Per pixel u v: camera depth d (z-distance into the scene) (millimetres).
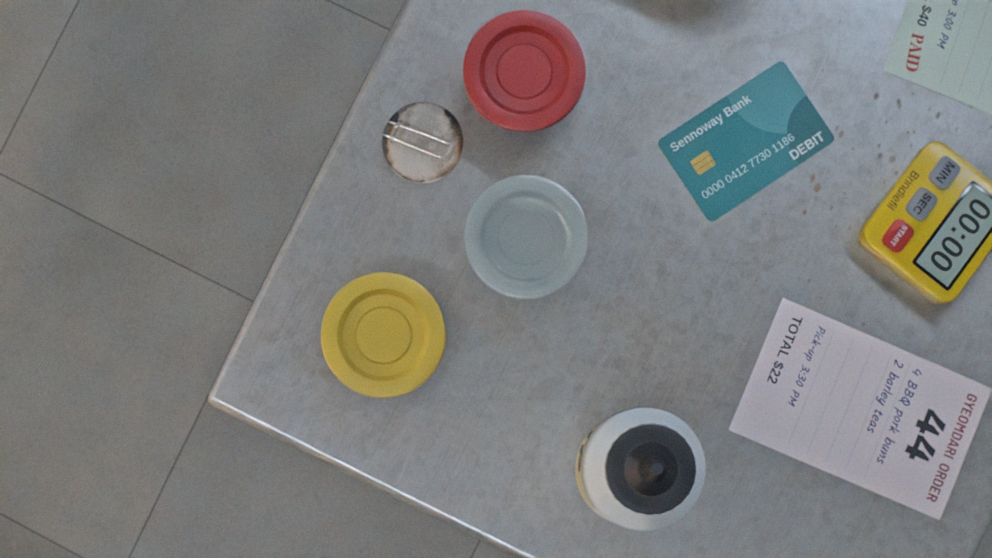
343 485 1923
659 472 877
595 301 1067
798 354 1063
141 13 1969
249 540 1918
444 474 1058
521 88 1049
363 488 1923
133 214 1949
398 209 1072
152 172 1953
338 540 1918
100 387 1933
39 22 1969
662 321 1066
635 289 1067
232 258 1945
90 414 1931
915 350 1064
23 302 1941
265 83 1962
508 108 1048
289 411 1062
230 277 1943
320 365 1064
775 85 1077
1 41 1967
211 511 1921
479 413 1061
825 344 1064
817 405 1060
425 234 1071
